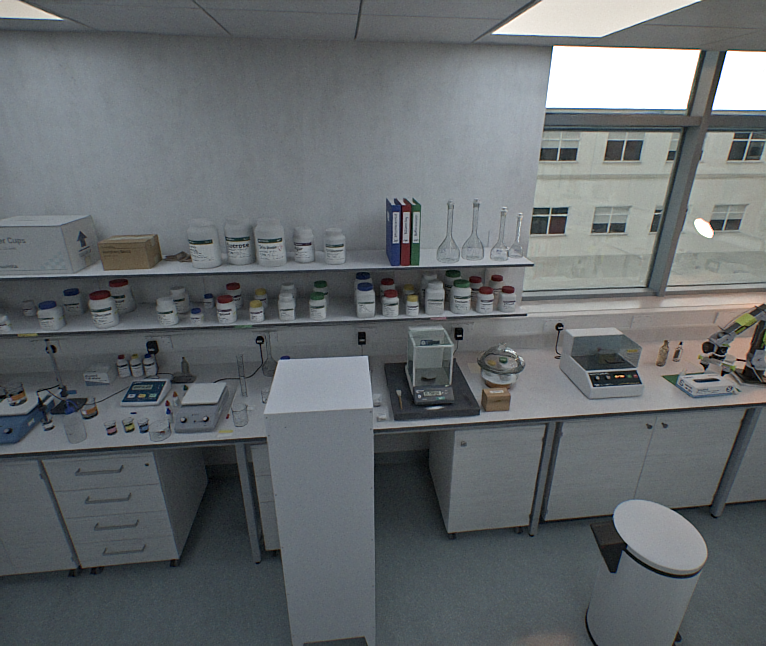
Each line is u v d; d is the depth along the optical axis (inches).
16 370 101.42
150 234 88.90
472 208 99.59
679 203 113.55
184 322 88.68
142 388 92.15
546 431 90.67
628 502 77.25
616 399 93.11
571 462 95.18
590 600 87.68
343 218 97.06
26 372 101.88
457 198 98.34
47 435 80.94
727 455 99.99
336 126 89.90
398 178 95.21
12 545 85.70
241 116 87.21
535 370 104.37
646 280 125.54
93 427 83.23
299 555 68.54
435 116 91.39
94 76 81.89
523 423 88.48
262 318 89.01
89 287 96.27
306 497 64.31
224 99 85.76
